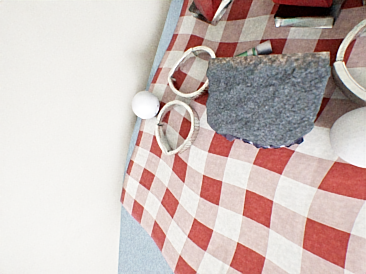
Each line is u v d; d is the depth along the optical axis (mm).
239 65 144
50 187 292
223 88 158
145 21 336
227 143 191
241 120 157
